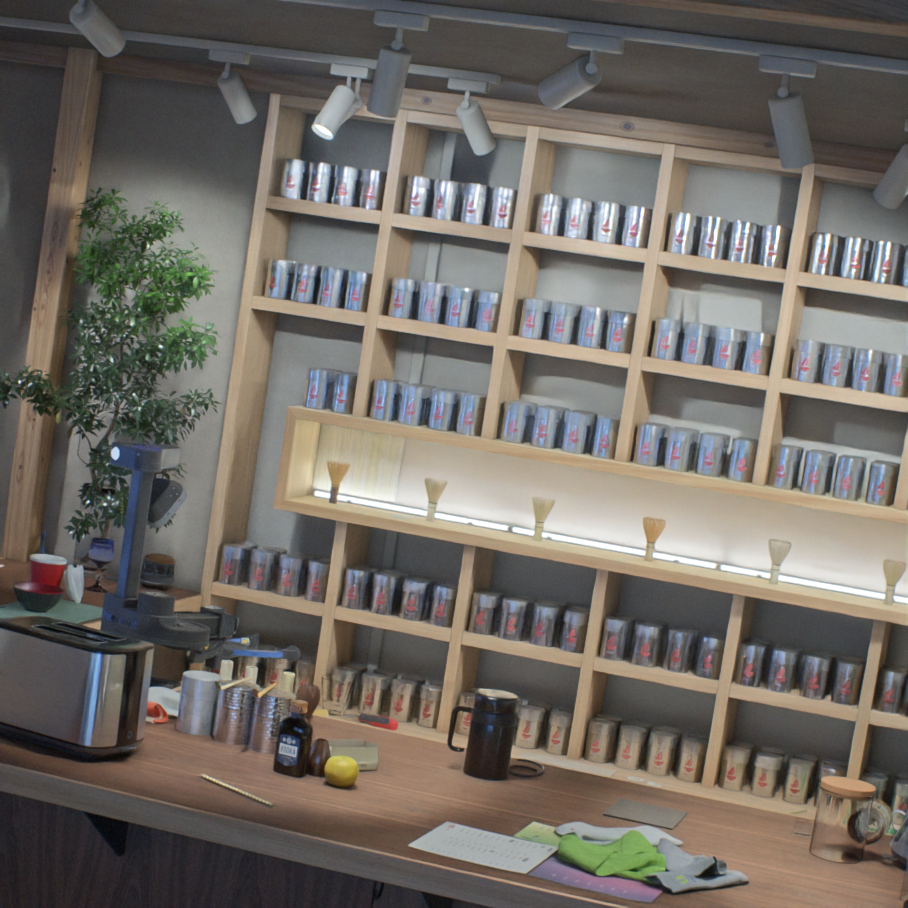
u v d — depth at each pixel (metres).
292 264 5.804
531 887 3.547
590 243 5.527
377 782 4.104
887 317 5.525
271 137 5.761
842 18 2.536
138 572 5.035
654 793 4.344
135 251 5.708
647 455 5.523
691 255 5.487
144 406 5.720
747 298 5.627
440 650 5.919
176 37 5.048
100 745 3.922
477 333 5.626
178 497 5.158
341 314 5.731
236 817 3.709
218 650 5.245
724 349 5.449
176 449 5.138
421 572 5.923
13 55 5.961
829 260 5.369
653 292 5.499
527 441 5.702
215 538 5.867
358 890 3.896
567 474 5.731
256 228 5.786
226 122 5.837
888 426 5.539
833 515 5.534
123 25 4.964
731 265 5.426
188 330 5.684
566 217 5.568
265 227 5.805
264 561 5.839
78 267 5.986
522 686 5.857
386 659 5.965
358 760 4.164
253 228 5.789
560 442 5.679
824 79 3.923
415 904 3.866
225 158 5.843
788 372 5.510
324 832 3.698
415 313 5.775
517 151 5.783
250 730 4.226
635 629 5.758
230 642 5.354
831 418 5.580
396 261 5.771
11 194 6.034
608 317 5.622
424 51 4.549
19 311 6.045
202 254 5.877
